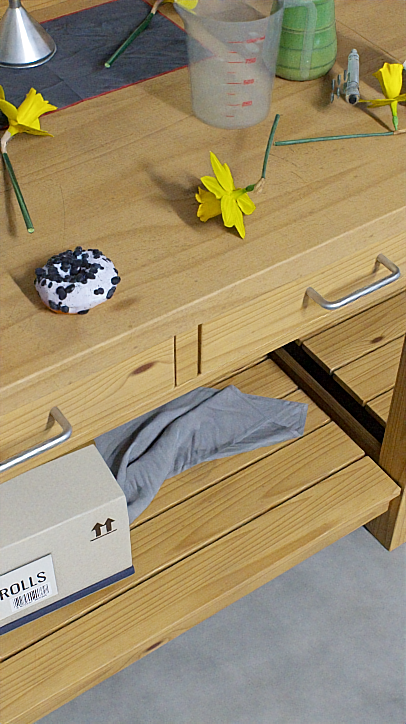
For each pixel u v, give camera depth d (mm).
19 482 1484
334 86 1322
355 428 1857
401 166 1207
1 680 1497
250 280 1073
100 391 1112
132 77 1338
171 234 1117
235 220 1094
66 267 1036
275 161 1212
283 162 1211
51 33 1417
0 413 977
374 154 1223
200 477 1756
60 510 1450
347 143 1239
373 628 1768
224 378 1921
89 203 1154
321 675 1707
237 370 1931
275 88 1324
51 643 1538
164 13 1461
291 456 1789
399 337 2009
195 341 1159
